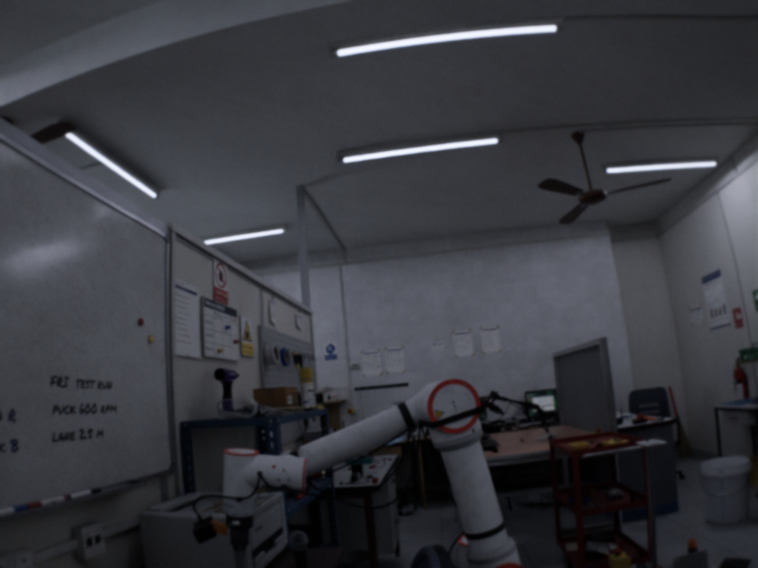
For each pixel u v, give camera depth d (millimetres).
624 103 3043
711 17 2102
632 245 5801
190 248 1952
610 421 2900
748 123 3234
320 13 1773
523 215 5252
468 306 5606
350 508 3040
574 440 2852
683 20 2164
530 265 5593
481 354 5484
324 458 1113
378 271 5831
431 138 3450
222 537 1196
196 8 1831
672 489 3337
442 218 5165
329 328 5783
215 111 2840
